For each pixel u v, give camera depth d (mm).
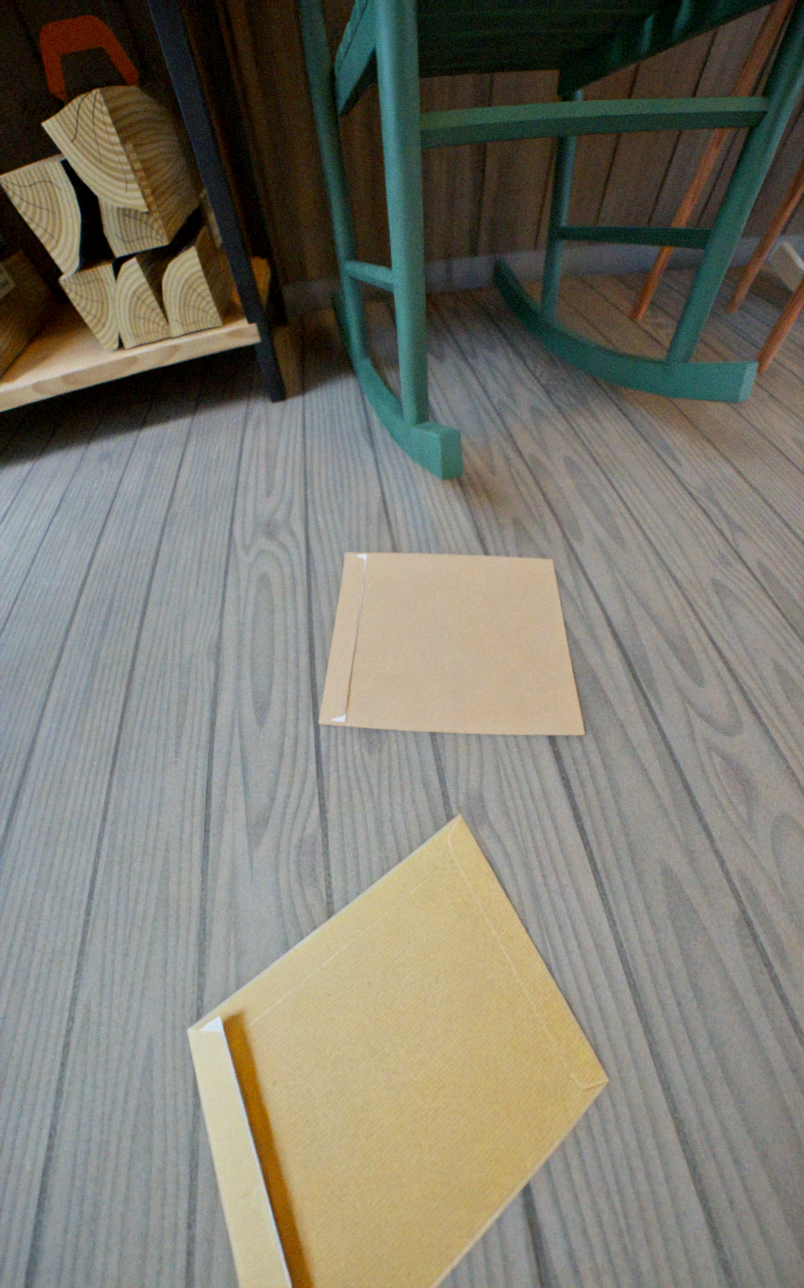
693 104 310
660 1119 231
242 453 641
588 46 458
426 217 839
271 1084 251
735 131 798
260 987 281
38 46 523
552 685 396
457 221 857
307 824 345
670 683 392
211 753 382
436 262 921
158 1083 254
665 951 279
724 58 696
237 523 551
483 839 331
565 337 716
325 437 645
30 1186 225
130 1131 240
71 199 436
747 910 287
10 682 437
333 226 562
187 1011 276
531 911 301
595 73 465
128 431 717
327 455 618
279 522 545
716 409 648
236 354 855
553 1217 213
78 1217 218
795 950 270
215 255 604
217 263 609
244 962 292
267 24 567
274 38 581
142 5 521
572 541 498
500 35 397
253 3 547
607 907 298
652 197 880
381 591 468
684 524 506
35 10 497
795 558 467
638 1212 211
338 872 324
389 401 560
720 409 648
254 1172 221
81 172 417
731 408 649
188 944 299
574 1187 219
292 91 635
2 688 433
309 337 870
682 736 363
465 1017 267
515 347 787
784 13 478
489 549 497
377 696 401
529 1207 216
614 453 589
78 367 577
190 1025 271
